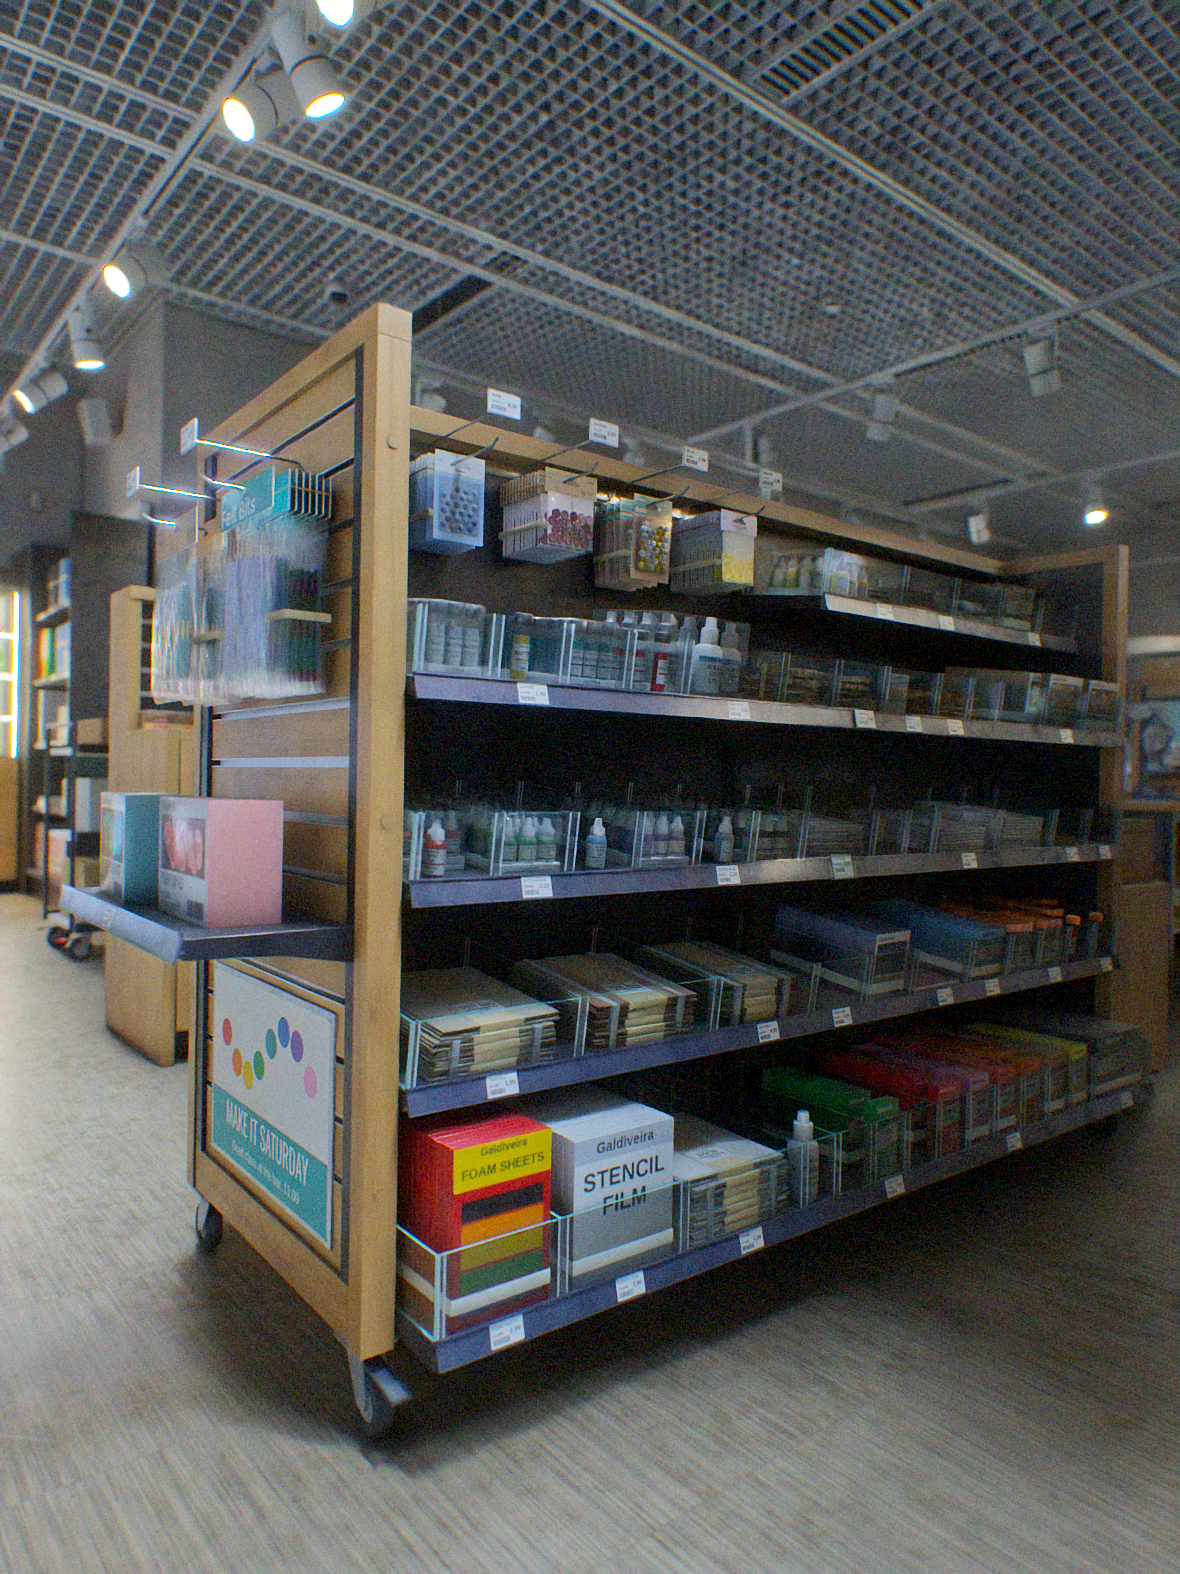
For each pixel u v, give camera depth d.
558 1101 1.475
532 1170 1.269
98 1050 2.968
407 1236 1.286
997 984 2.026
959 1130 1.873
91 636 5.833
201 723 1.719
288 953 1.199
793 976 1.678
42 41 3.866
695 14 3.719
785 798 2.153
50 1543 1.071
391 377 1.228
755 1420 1.299
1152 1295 1.638
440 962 1.654
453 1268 1.202
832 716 1.707
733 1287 1.640
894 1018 2.395
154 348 6.094
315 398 1.383
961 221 5.001
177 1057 2.901
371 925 1.222
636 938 1.907
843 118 4.255
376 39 3.844
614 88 4.073
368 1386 1.245
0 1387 1.340
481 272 5.555
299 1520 1.111
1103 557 2.377
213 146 4.537
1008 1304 1.601
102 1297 1.574
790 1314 1.560
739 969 1.681
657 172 4.630
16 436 5.625
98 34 3.863
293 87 2.808
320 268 5.561
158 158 4.621
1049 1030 2.228
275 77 2.789
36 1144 2.213
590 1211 1.326
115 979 3.170
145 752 2.955
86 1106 2.470
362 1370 1.250
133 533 5.967
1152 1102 2.649
